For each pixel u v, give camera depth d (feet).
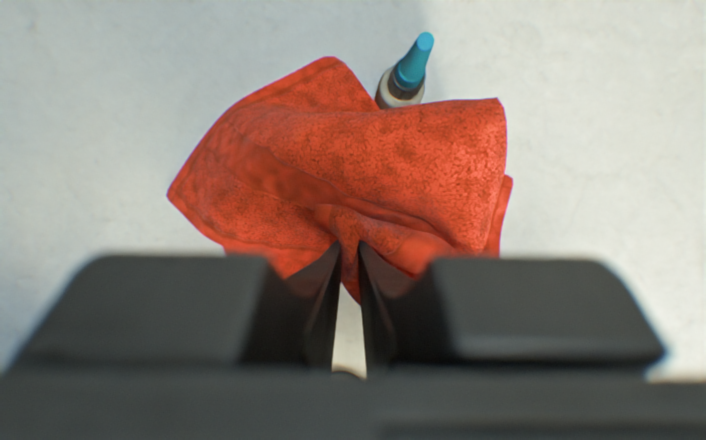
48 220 0.662
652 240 0.708
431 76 0.671
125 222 0.668
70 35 0.642
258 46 0.656
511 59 0.674
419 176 0.434
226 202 0.559
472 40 0.669
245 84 0.659
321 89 0.627
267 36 0.655
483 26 0.668
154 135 0.659
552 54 0.676
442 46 0.668
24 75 0.644
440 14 0.664
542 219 0.697
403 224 0.546
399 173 0.441
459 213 0.431
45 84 0.646
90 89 0.650
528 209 0.694
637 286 0.713
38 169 0.656
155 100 0.655
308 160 0.476
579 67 0.680
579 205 0.698
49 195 0.659
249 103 0.638
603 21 0.676
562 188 0.694
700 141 0.698
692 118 0.694
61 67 0.645
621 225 0.703
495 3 0.666
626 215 0.702
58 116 0.651
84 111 0.652
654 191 0.701
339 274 0.420
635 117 0.690
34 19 0.638
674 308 0.719
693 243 0.711
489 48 0.671
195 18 0.648
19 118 0.648
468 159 0.413
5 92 0.645
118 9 0.642
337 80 0.612
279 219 0.558
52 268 0.668
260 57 0.657
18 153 0.652
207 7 0.648
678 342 0.724
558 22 0.673
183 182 0.642
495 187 0.424
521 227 0.696
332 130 0.460
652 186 0.700
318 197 0.511
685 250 0.712
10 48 0.640
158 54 0.650
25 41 0.640
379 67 0.666
